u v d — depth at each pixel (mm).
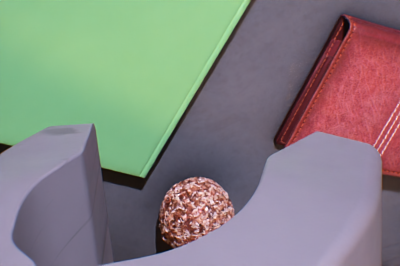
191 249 212
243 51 521
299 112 551
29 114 489
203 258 209
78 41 475
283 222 219
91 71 487
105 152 516
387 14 538
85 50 479
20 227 231
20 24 460
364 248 222
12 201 233
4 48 465
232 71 526
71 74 484
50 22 465
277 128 558
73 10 465
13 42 464
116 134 512
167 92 508
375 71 539
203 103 532
